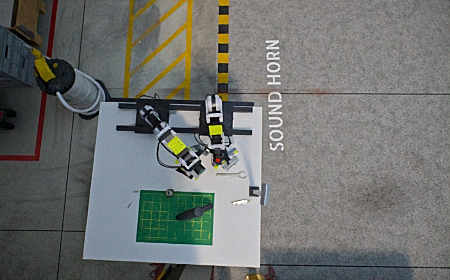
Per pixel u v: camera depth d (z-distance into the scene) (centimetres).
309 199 253.0
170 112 183.0
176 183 175.3
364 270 242.2
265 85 271.7
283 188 255.1
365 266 242.7
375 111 265.4
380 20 280.7
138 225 171.2
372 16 281.6
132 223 171.7
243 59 276.6
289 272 243.1
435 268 241.4
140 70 276.7
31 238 251.9
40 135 267.6
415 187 253.0
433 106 265.1
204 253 168.0
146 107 163.0
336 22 281.3
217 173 175.5
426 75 270.3
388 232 247.0
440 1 282.9
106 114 183.6
